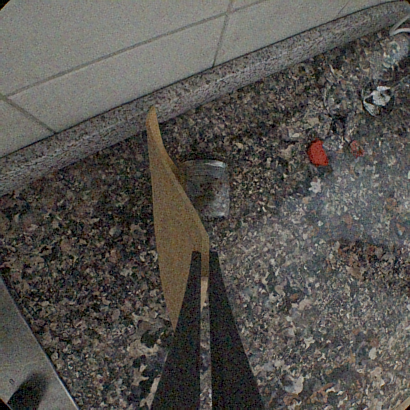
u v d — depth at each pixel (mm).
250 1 189
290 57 301
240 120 317
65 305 267
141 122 266
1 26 111
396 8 318
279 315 315
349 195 344
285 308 317
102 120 237
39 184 268
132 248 284
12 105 168
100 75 185
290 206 325
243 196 313
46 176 270
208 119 309
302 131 334
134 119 250
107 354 273
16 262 260
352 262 340
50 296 265
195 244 123
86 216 276
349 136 349
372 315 343
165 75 233
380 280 348
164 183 162
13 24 114
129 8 142
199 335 63
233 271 306
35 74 152
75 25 134
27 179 253
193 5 164
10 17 109
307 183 332
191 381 50
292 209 326
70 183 274
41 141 225
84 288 272
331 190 339
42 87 166
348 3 273
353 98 354
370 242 348
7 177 226
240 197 312
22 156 221
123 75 200
